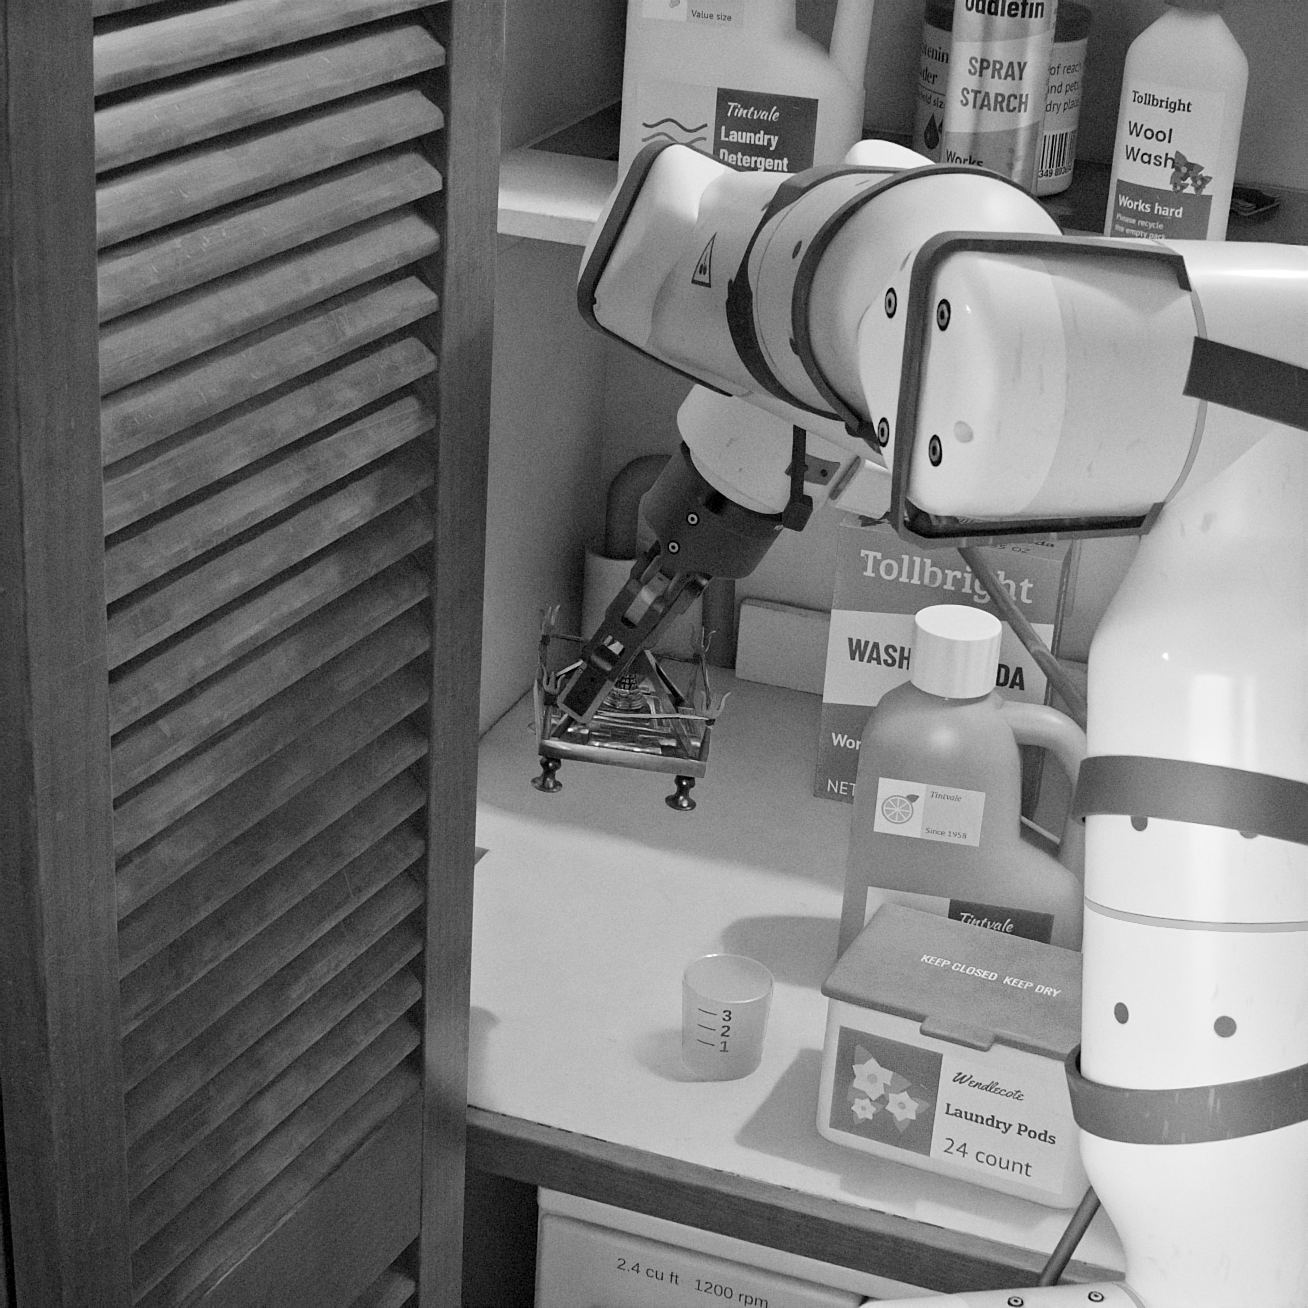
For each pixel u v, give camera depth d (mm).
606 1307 1640
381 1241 1426
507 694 2131
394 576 1286
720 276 1128
